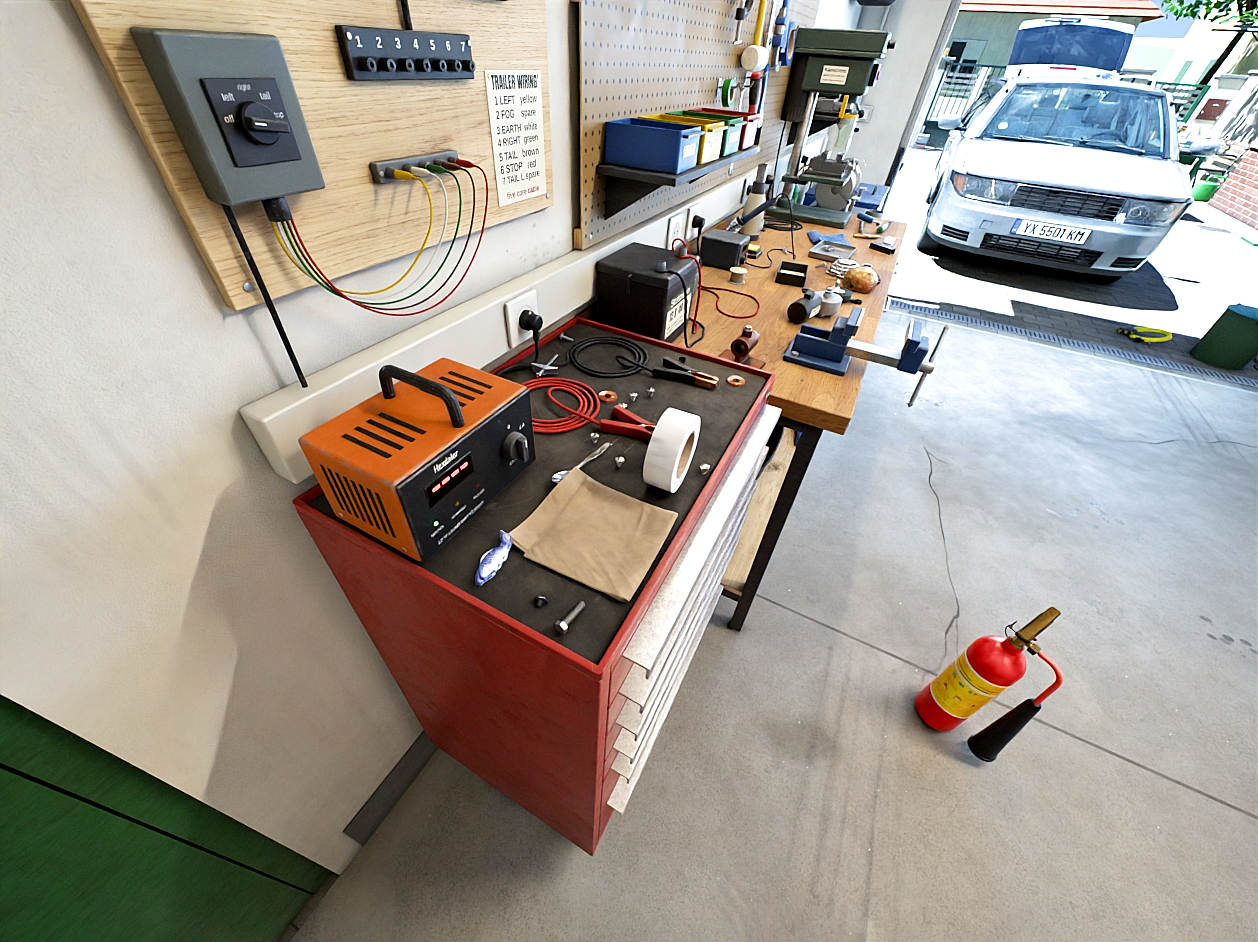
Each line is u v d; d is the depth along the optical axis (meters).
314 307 0.581
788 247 1.785
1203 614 1.724
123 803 0.605
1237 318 3.136
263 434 0.547
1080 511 2.101
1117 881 1.134
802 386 1.028
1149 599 1.761
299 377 0.570
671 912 1.051
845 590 1.718
